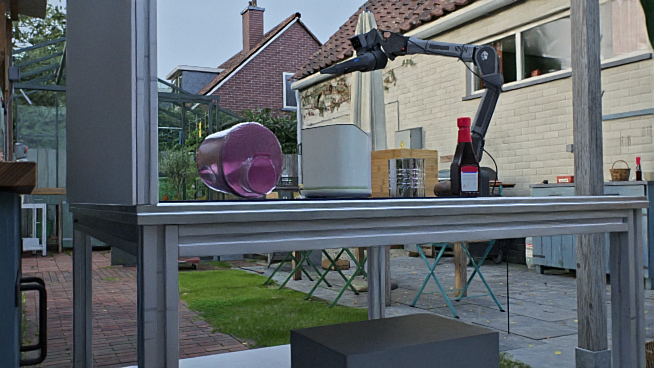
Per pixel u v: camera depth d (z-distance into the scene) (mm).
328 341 1280
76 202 1540
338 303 4276
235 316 3813
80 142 1448
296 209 949
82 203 1486
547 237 5547
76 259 1782
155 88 846
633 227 1351
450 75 7586
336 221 987
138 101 835
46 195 8579
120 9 913
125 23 873
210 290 4855
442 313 3873
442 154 7730
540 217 1204
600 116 2398
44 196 8567
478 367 1317
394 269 6209
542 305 4093
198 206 874
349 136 1422
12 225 628
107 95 1038
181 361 1940
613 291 1361
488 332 1342
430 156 1875
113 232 1161
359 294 4660
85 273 1793
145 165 844
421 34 7880
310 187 1490
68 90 1753
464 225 1127
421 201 1061
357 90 4947
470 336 1310
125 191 875
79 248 1786
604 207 1279
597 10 2406
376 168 1879
